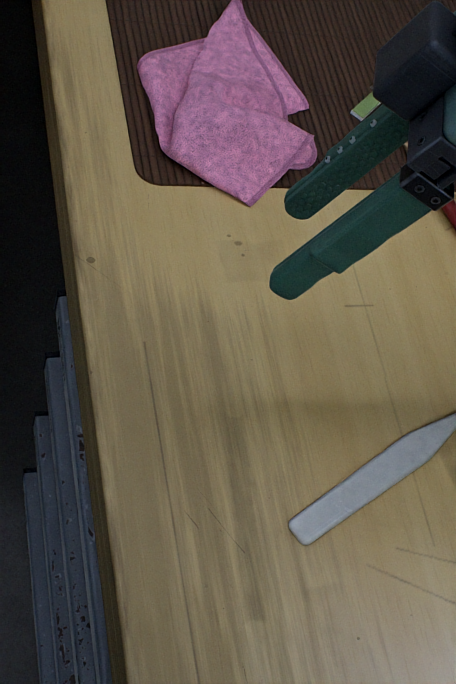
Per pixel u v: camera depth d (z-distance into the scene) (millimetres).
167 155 655
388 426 598
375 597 536
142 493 531
